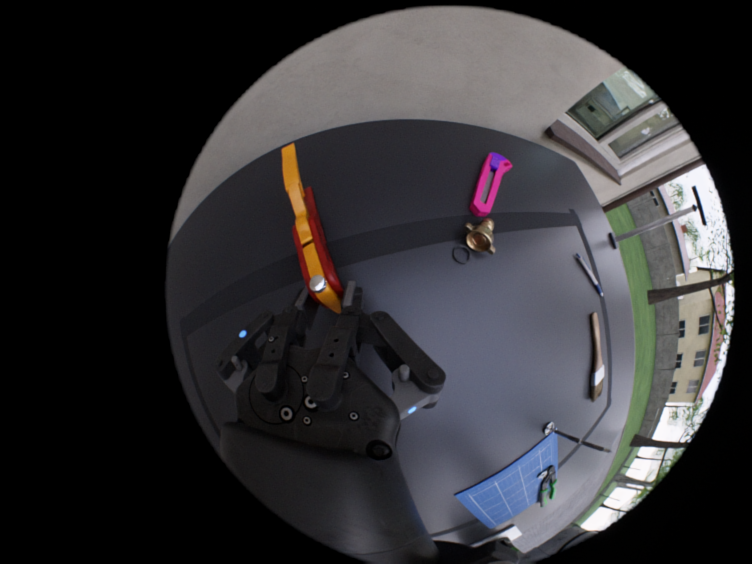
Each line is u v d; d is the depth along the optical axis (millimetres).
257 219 131
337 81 115
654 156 414
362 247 182
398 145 219
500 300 230
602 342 323
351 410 51
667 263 3528
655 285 4356
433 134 248
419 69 157
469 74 189
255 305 123
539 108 303
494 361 214
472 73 186
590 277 325
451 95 253
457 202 234
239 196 112
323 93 126
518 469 194
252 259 126
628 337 416
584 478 275
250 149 115
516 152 322
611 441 355
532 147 363
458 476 166
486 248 216
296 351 64
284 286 143
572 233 331
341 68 87
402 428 162
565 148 520
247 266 122
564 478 235
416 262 201
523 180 301
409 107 264
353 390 59
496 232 247
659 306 4235
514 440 205
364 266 180
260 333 62
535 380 232
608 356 332
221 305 95
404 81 182
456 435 180
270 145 155
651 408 3845
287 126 146
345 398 55
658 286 4197
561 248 301
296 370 55
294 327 76
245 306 116
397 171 211
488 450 189
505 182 279
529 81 199
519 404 217
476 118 348
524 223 273
